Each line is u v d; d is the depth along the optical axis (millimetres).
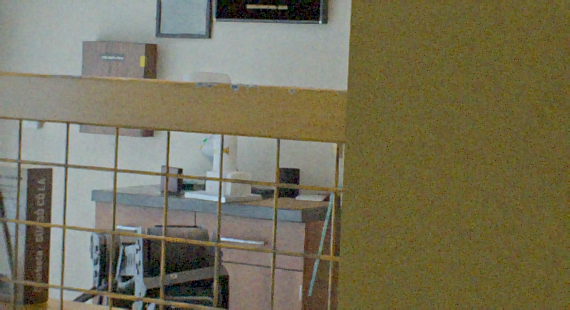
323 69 5208
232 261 4866
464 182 629
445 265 634
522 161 616
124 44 5545
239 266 4853
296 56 5263
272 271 1088
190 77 5058
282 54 5292
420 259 640
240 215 4818
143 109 1142
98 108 1164
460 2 629
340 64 5173
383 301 650
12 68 5930
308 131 1068
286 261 4762
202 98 1114
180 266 1344
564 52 606
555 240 609
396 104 645
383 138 648
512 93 618
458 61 630
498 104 621
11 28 5929
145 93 1141
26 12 5889
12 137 5935
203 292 1328
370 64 651
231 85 1101
